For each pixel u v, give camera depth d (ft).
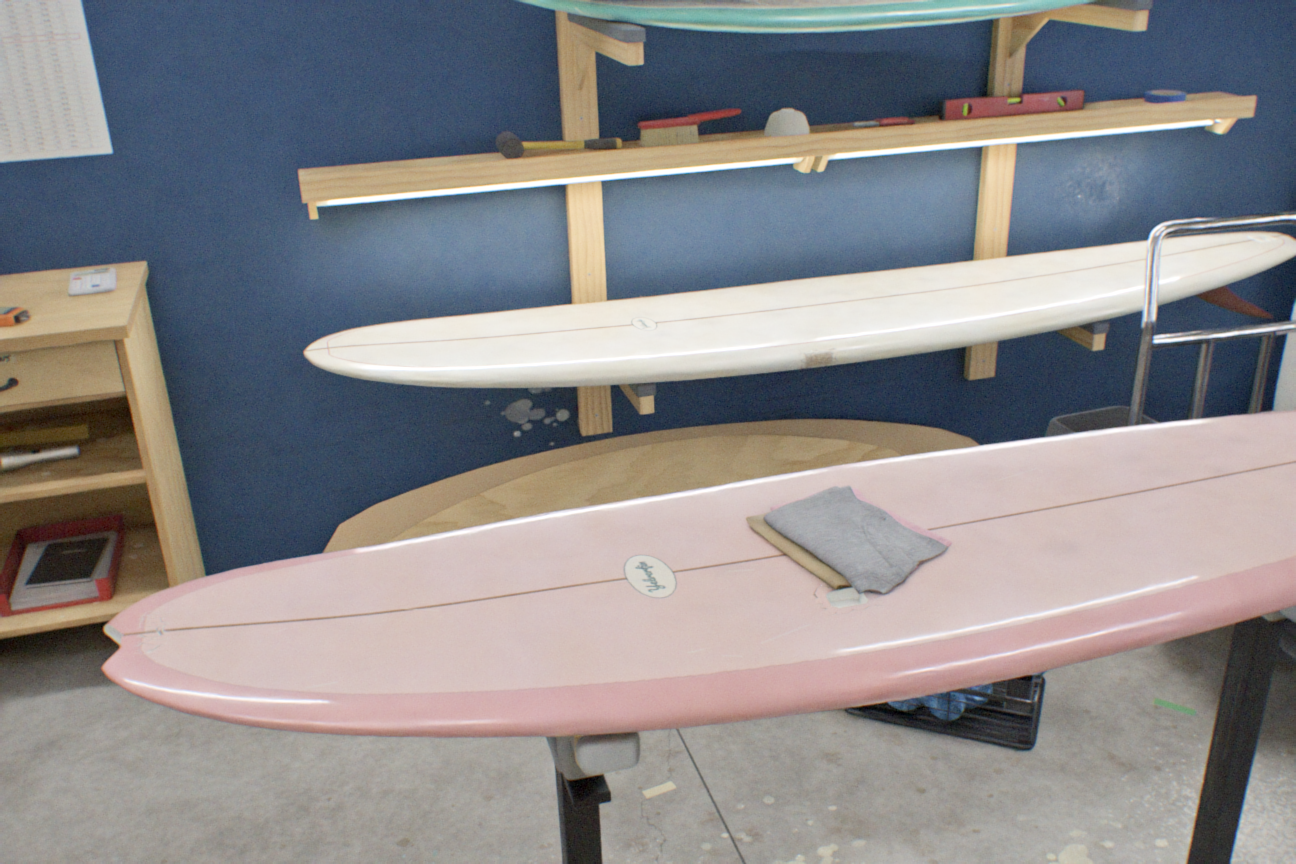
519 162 9.825
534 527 5.473
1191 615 4.856
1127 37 11.623
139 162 9.614
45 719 9.361
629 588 4.973
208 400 10.512
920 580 5.011
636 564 5.155
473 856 7.893
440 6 9.787
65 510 10.488
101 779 8.697
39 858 7.989
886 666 4.541
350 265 10.400
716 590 4.964
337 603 4.833
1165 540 5.249
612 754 4.426
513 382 9.157
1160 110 11.309
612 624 4.727
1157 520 5.406
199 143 9.683
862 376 12.281
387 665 4.461
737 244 11.330
